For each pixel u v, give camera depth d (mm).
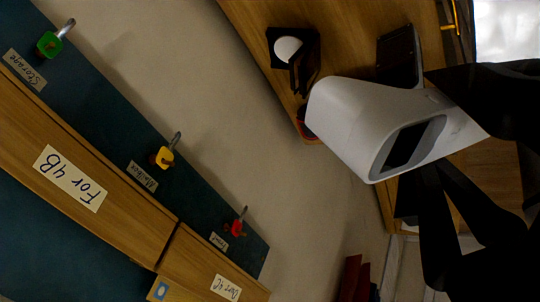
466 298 79
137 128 375
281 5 427
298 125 569
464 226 1661
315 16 412
